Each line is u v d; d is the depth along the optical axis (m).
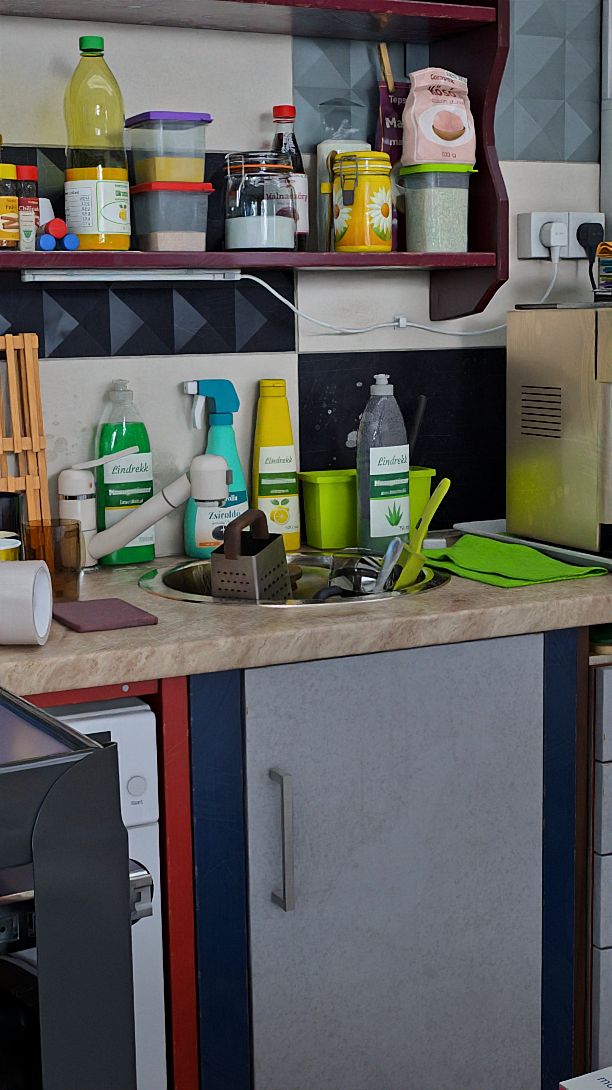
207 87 2.229
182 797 1.727
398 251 2.321
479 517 2.527
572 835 1.969
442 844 1.881
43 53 2.120
